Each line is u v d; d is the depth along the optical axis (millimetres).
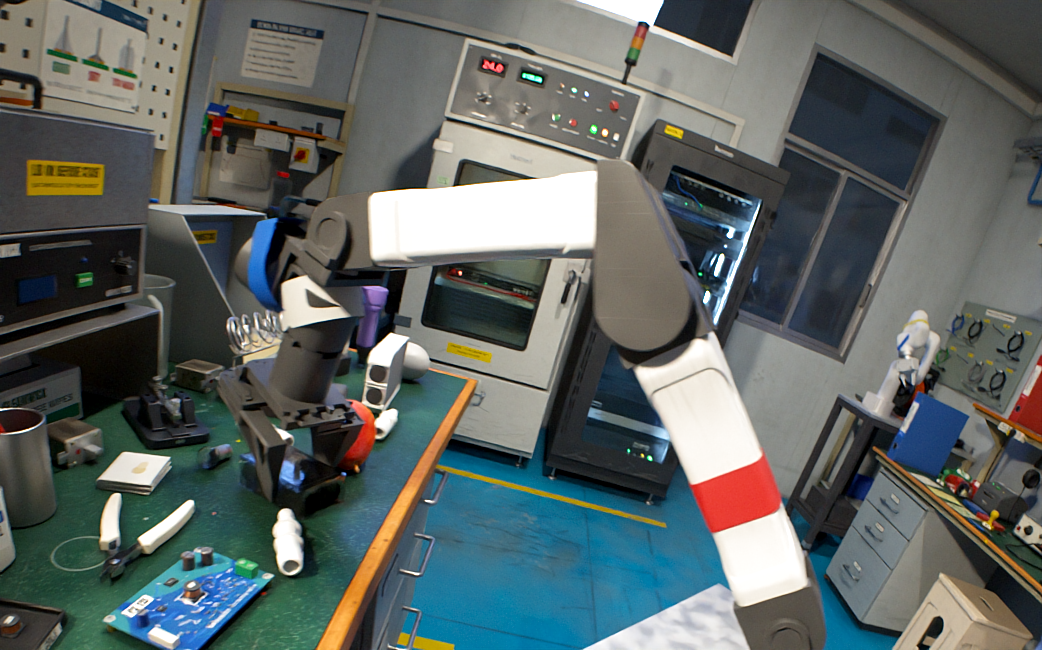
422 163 2594
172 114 728
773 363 3288
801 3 2280
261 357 824
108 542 375
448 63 2351
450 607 1709
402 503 597
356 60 2287
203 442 566
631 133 1999
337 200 377
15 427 356
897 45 2385
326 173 2521
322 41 2210
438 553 1931
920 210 2854
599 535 2427
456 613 1694
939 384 3185
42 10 412
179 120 753
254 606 396
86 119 362
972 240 2943
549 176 2063
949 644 1936
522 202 359
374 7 2144
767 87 2507
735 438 391
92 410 541
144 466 471
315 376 468
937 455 2373
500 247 376
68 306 428
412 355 913
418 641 1536
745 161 2075
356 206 376
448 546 1988
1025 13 1878
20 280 357
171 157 775
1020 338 2531
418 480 653
